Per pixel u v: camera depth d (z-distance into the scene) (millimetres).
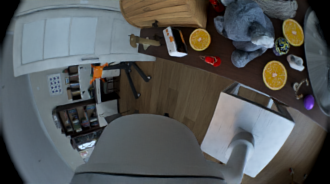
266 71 207
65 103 2289
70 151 2637
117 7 937
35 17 355
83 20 834
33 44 476
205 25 334
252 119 374
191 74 1391
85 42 962
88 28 918
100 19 960
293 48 145
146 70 2036
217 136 510
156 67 1831
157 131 57
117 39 1225
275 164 630
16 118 550
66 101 2302
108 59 1239
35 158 749
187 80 1450
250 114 381
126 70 2313
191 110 1478
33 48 493
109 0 715
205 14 311
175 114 1700
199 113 1394
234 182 202
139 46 640
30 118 1123
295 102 162
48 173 942
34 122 1286
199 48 342
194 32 341
